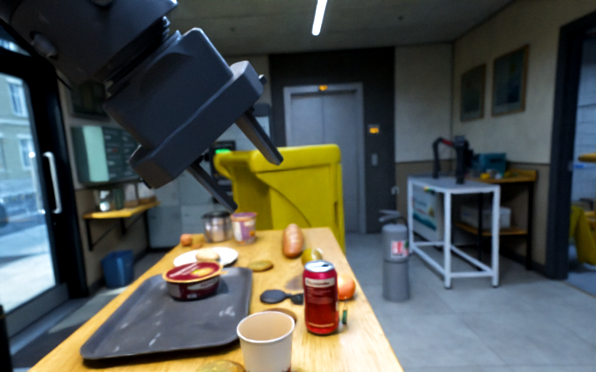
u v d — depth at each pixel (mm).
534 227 3268
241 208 2749
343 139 4915
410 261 3711
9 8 185
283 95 4715
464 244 3950
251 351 445
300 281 860
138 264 4146
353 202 5037
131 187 3731
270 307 729
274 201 2189
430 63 4652
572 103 2874
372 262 3740
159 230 4483
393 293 2786
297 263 999
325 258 1030
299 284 842
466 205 3716
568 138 2911
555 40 2940
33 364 2242
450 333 2300
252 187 2482
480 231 3265
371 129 4763
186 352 575
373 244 4415
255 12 3269
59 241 3120
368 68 4663
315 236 1294
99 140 3139
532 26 3193
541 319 2438
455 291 2927
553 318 2447
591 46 4622
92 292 3318
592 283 2988
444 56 4640
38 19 185
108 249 3629
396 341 2233
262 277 904
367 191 4887
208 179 268
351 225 5084
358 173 4848
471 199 3877
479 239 3275
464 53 4358
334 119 4878
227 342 569
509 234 3275
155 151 232
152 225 4475
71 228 3139
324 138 4914
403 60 4648
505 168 3463
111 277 3414
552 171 3001
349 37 4160
